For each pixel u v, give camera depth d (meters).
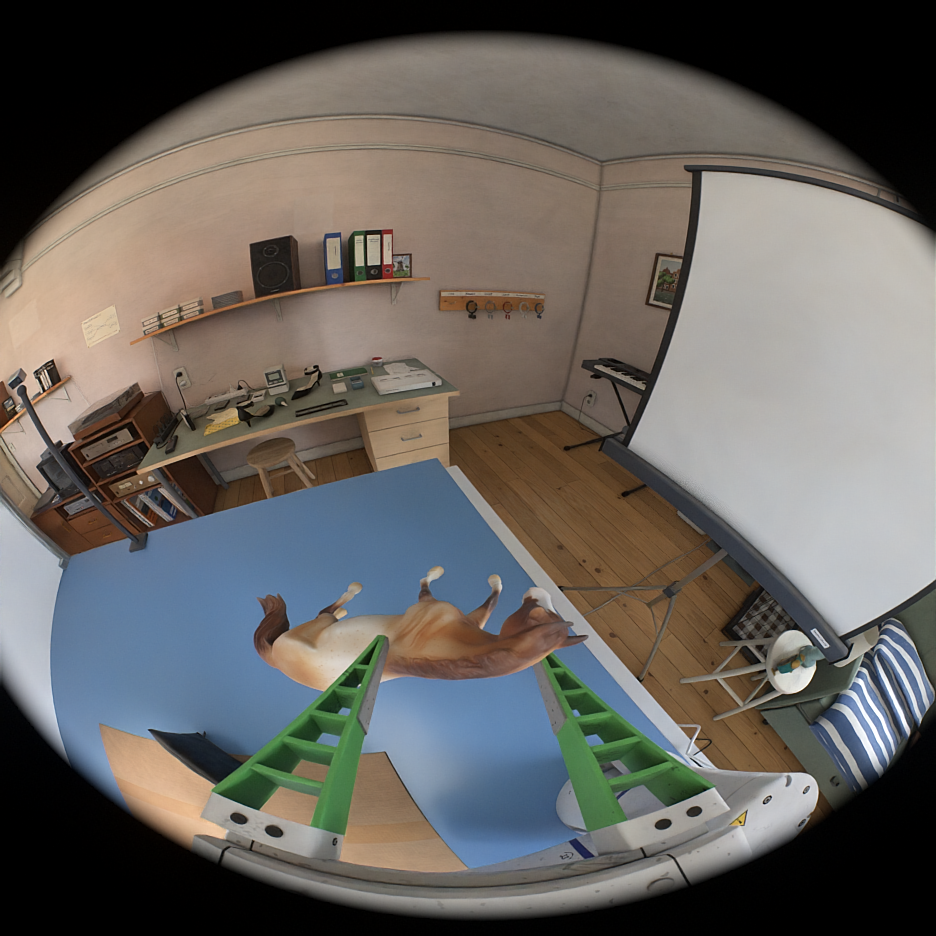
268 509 0.590
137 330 0.774
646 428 0.804
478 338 1.928
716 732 0.590
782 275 0.276
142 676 0.198
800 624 0.398
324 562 0.498
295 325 1.329
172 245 0.552
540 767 0.222
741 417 0.530
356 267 1.041
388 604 0.444
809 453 0.397
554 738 0.263
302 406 1.227
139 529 1.157
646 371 1.830
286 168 0.520
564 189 1.145
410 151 0.687
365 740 0.245
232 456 1.683
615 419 2.272
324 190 0.751
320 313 1.349
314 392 1.357
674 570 1.381
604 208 1.284
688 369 0.608
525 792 0.183
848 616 0.287
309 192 0.725
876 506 0.256
